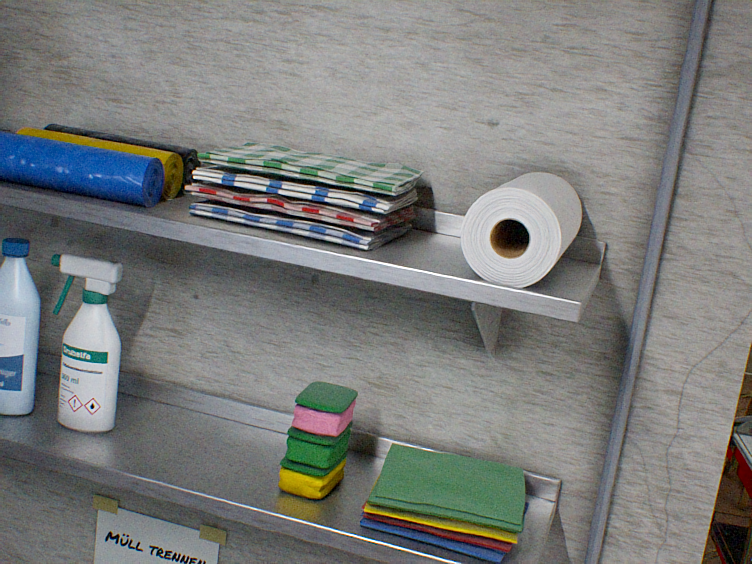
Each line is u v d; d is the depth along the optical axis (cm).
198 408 151.1
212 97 143.2
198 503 126.1
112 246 151.8
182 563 157.7
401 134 136.5
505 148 132.9
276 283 145.4
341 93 137.8
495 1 130.0
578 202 127.5
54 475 162.0
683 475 133.8
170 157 130.7
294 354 146.5
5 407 139.6
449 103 133.9
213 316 149.1
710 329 129.6
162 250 149.6
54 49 148.8
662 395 132.8
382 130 137.1
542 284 114.2
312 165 123.1
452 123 134.3
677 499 134.6
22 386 139.4
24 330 137.6
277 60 139.5
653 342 131.9
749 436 322.2
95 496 160.0
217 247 119.3
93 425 137.9
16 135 127.3
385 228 126.0
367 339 143.0
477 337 138.4
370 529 122.8
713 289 128.7
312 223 120.9
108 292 135.1
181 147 138.0
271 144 135.8
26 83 151.1
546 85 130.0
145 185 123.3
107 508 159.8
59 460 130.8
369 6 134.7
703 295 129.1
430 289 112.9
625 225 130.3
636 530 136.9
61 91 149.7
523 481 132.3
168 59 144.0
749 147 124.6
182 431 143.5
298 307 145.1
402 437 144.1
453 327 139.1
